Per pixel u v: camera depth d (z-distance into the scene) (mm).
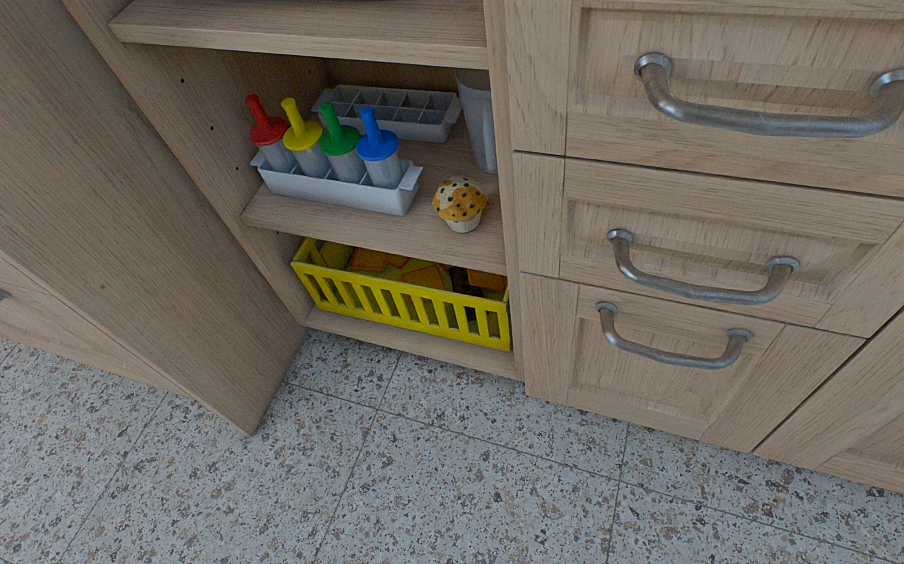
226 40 449
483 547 768
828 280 413
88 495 898
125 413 978
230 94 639
